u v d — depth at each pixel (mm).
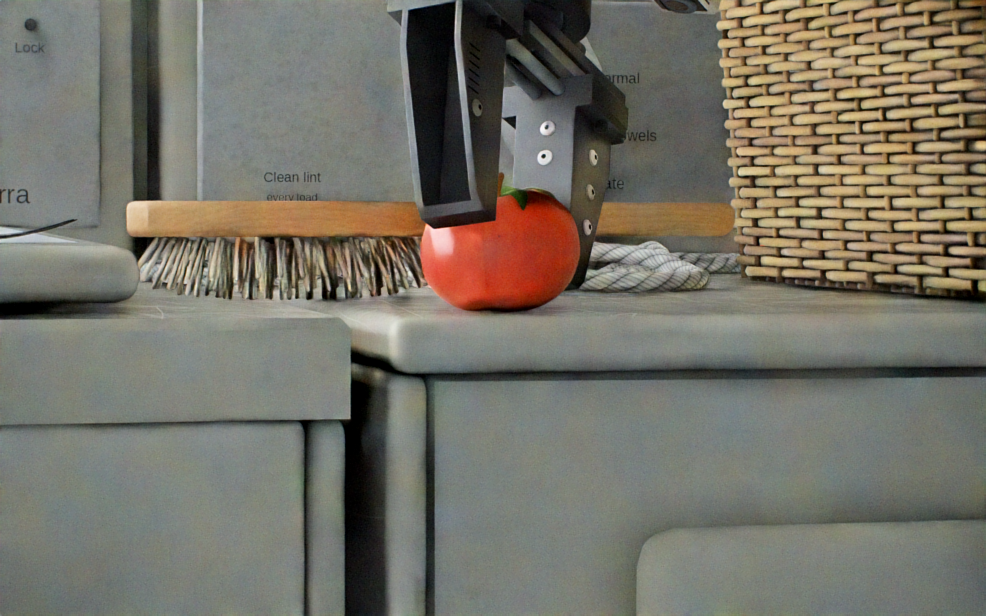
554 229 1008
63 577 952
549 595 1006
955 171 1119
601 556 1010
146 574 959
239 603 967
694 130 1634
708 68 1634
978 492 1043
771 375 1024
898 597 1001
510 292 1006
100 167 1558
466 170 1007
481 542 999
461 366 982
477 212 992
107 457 954
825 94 1223
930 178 1139
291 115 1577
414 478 983
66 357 949
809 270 1254
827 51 1214
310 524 976
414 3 1005
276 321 968
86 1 1547
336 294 1123
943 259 1130
